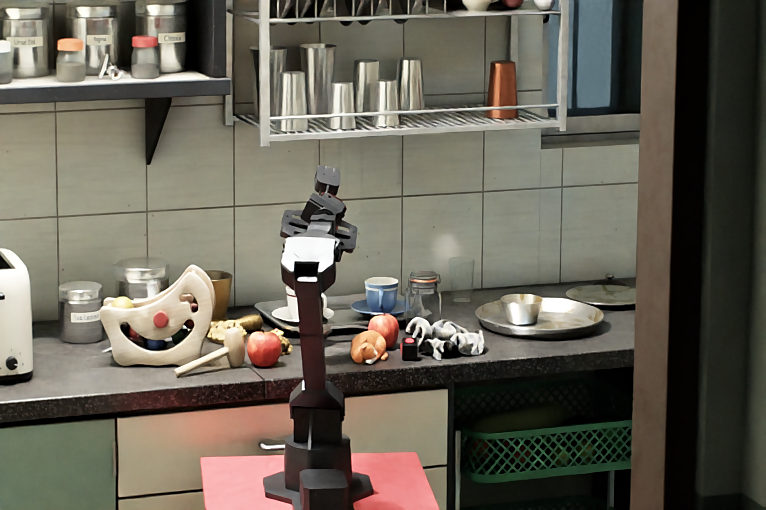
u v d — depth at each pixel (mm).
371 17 4825
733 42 2521
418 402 4621
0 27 4700
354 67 4976
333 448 4196
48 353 4672
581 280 5349
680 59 2525
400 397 4605
